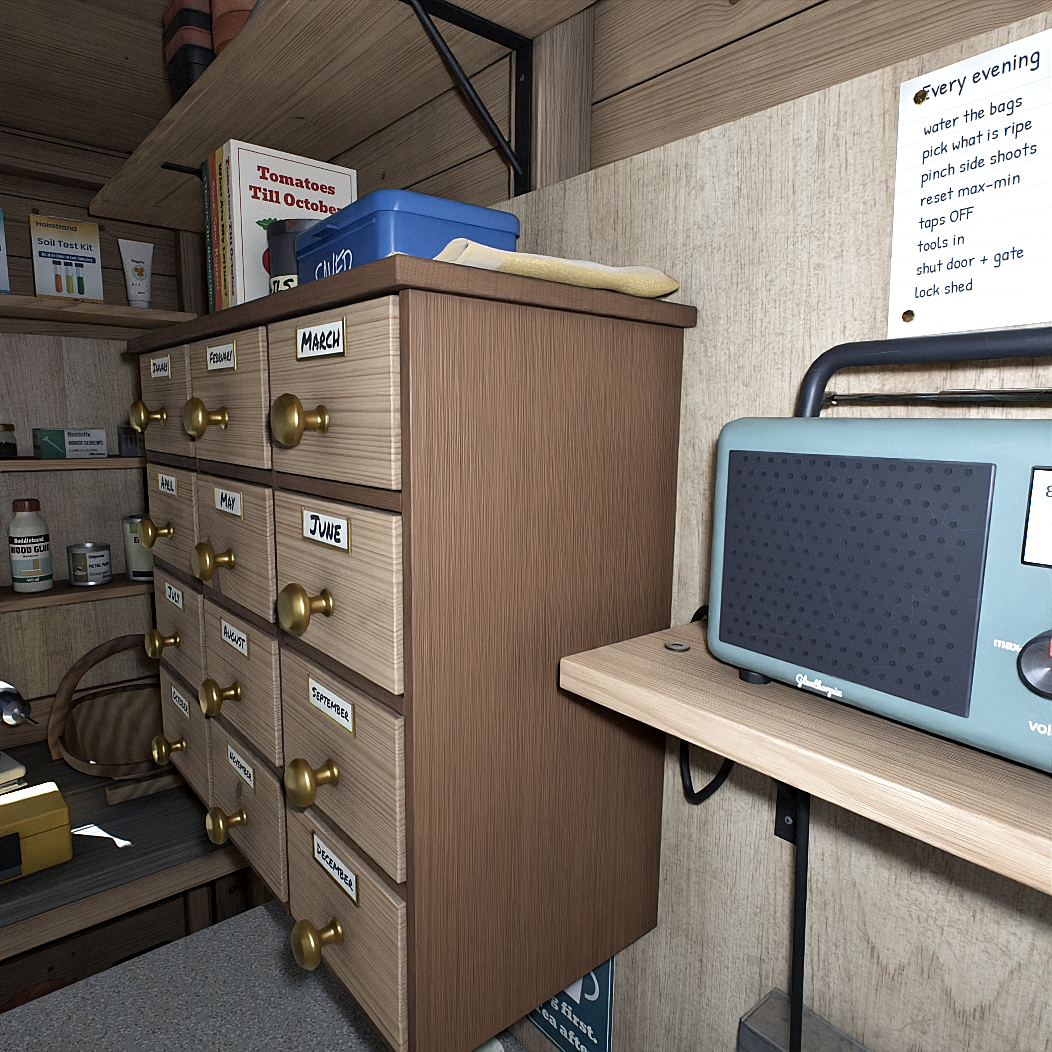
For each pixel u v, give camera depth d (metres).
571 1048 0.747
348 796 0.511
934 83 0.416
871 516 0.338
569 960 0.561
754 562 0.392
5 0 1.186
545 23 0.653
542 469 0.481
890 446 0.329
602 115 0.717
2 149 1.384
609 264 0.618
